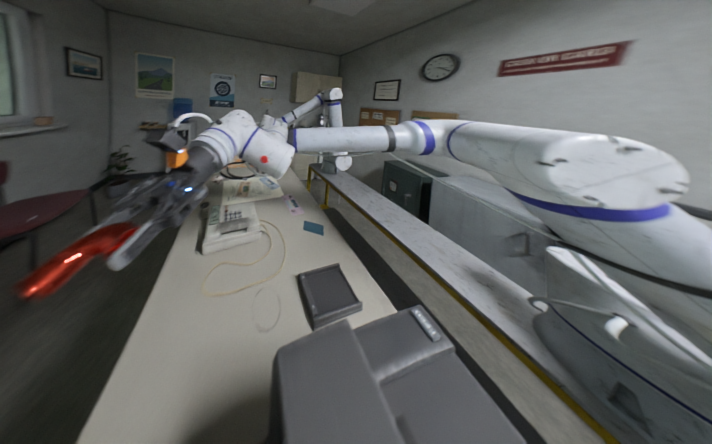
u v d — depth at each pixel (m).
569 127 1.205
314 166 1.735
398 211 1.100
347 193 1.258
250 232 0.579
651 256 0.328
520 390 1.054
